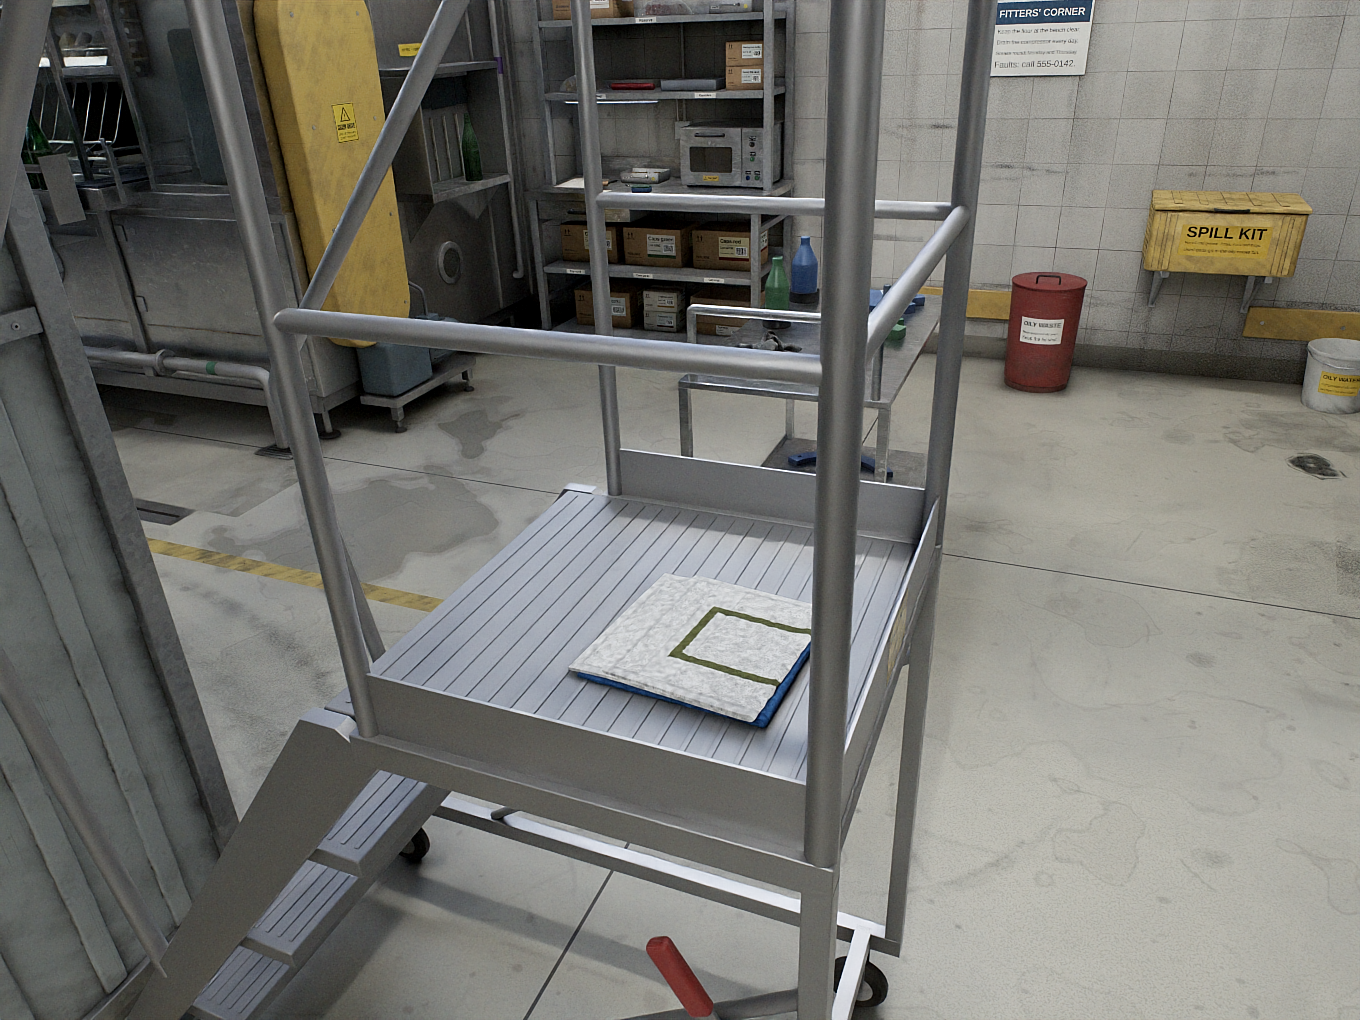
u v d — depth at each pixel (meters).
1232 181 4.385
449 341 0.767
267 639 2.992
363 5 3.958
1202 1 4.143
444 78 4.672
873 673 0.978
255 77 3.666
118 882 1.441
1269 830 2.167
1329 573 3.119
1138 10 4.242
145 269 4.311
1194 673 2.681
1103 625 2.903
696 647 1.137
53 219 3.950
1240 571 3.149
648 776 0.911
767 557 1.354
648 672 1.096
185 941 1.432
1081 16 4.322
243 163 0.772
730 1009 1.013
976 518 3.540
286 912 1.440
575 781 0.954
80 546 1.565
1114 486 3.734
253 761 2.491
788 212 1.244
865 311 0.634
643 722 1.045
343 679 2.794
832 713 0.779
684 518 1.469
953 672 2.723
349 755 1.064
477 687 1.111
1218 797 2.262
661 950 0.962
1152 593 3.050
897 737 2.488
